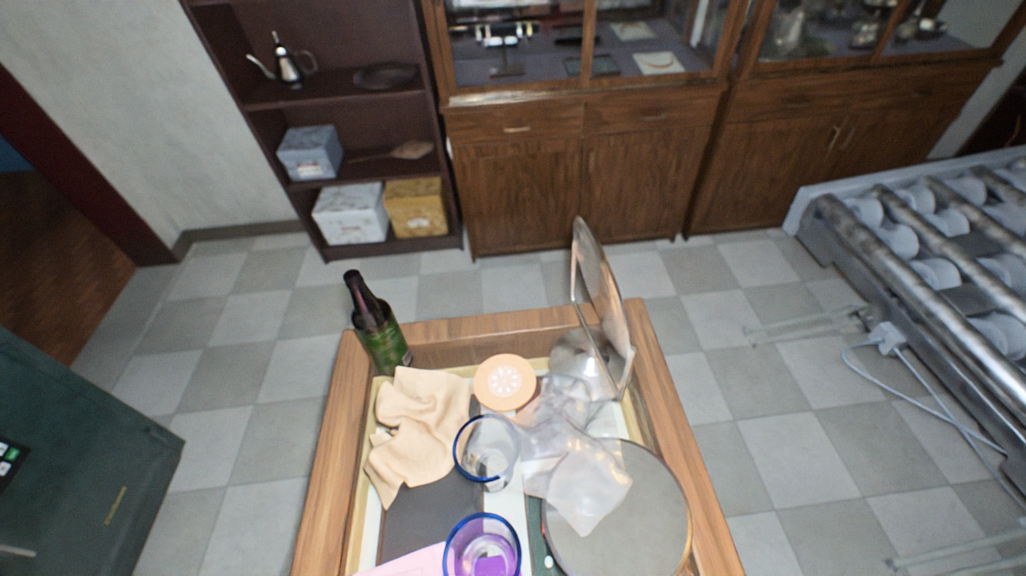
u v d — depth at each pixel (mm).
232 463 1531
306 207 1997
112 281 2148
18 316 2013
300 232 2358
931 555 1258
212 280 2134
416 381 669
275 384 1737
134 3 1534
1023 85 2172
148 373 1788
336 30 1659
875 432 1541
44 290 2120
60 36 1580
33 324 1979
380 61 1759
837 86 1654
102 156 1841
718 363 1745
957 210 1206
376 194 2074
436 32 1355
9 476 975
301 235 2341
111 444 1234
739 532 1345
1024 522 1327
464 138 1630
